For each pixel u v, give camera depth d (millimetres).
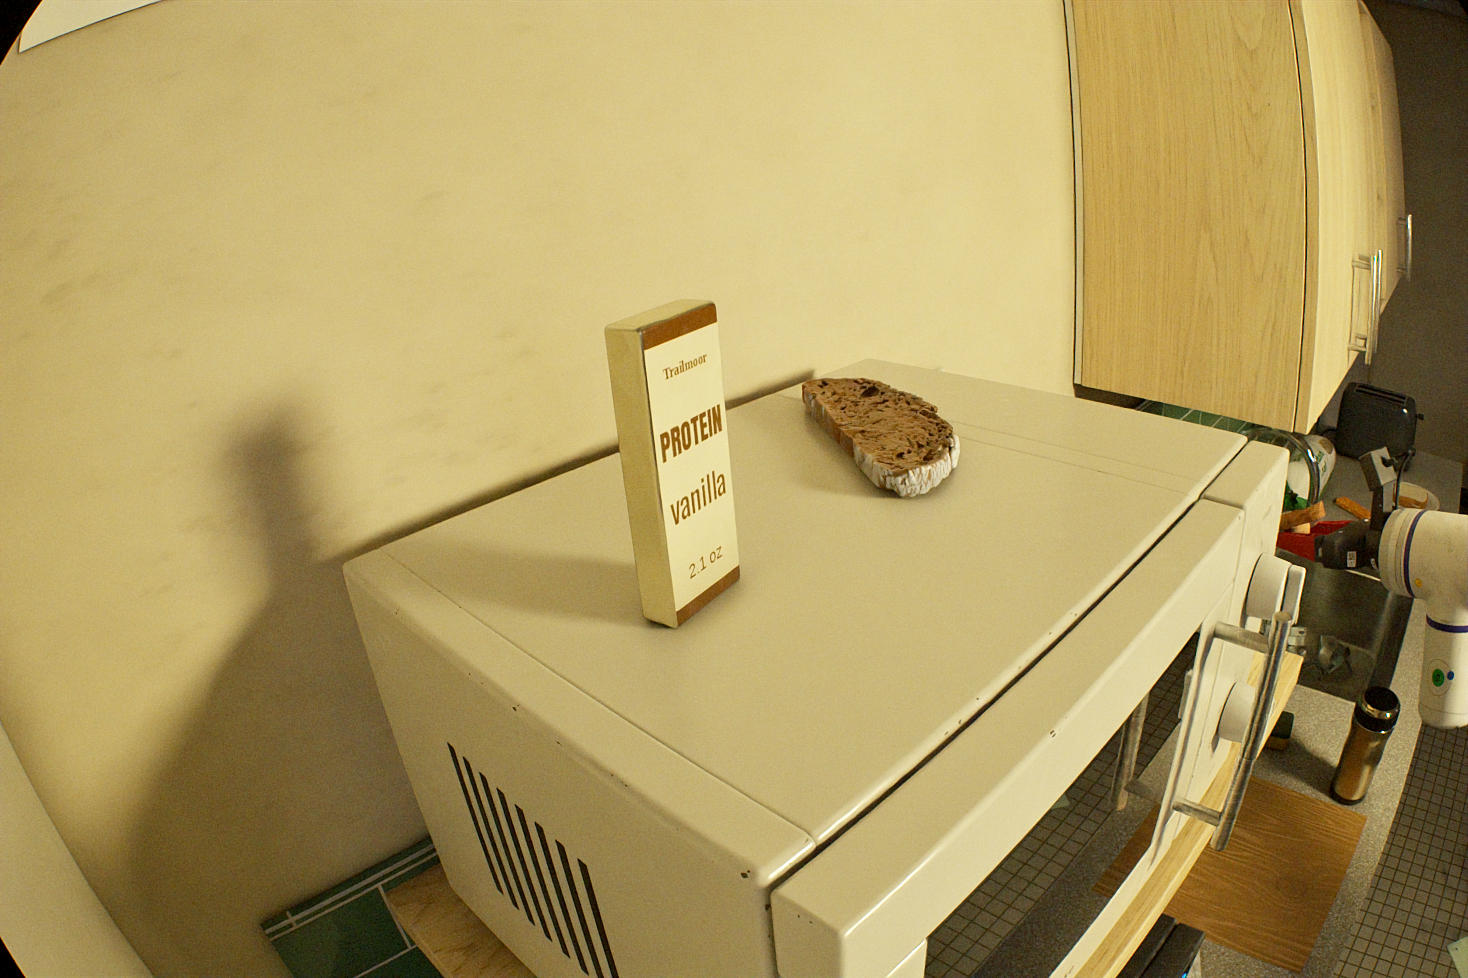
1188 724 464
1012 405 617
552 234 580
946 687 332
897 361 876
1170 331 1036
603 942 373
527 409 600
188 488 446
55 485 381
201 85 387
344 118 459
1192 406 1046
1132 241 1032
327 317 486
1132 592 383
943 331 921
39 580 380
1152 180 982
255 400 465
